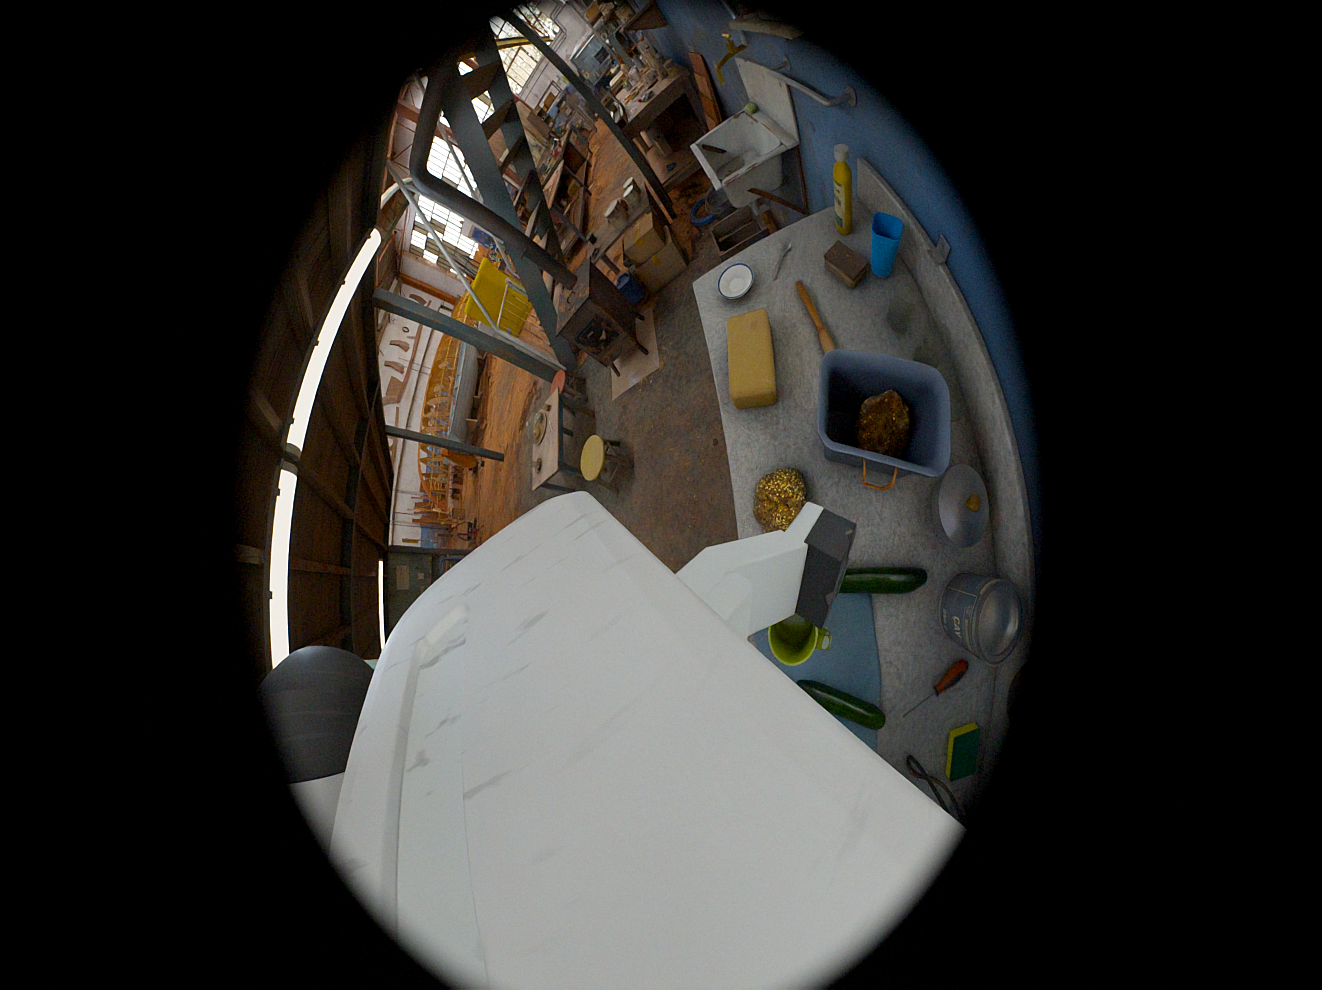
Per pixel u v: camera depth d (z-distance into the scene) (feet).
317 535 2.602
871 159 0.534
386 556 10.761
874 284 0.904
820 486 1.231
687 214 5.280
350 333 2.570
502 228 3.066
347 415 3.734
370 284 2.753
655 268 5.262
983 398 0.406
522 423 11.454
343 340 2.563
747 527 1.541
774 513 1.322
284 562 1.053
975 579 0.442
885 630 0.890
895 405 0.740
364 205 1.428
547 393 9.737
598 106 2.729
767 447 1.473
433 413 20.746
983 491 0.429
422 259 21.644
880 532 0.966
